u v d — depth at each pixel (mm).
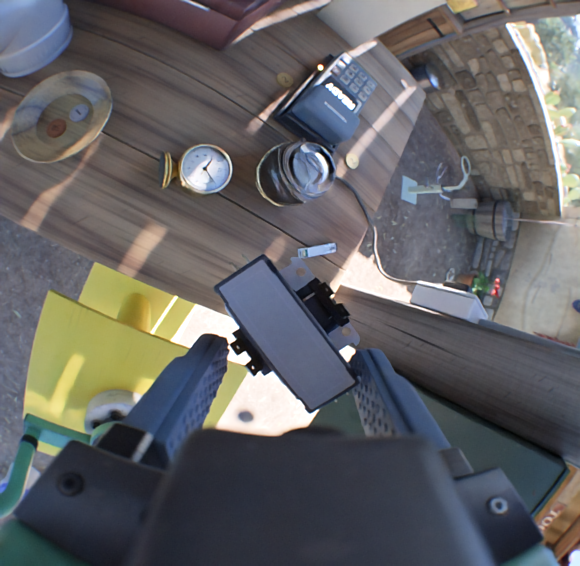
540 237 1958
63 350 309
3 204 151
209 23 168
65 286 868
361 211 385
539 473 87
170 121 226
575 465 85
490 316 2217
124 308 830
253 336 73
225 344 91
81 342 324
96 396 342
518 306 1984
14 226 677
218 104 244
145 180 233
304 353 72
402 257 1883
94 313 330
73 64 139
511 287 2115
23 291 756
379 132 369
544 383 140
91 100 168
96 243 222
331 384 71
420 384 242
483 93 1226
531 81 811
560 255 1715
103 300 963
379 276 1792
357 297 370
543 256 1885
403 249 1869
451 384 214
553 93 1552
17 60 78
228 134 262
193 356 75
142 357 383
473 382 197
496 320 2136
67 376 317
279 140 294
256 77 253
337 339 134
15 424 748
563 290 1608
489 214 2067
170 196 251
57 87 136
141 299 977
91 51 143
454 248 2313
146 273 258
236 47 226
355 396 87
